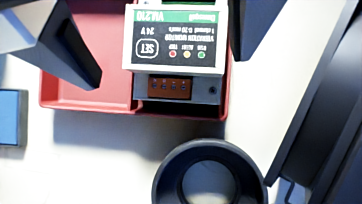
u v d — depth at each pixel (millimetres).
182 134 231
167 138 233
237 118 225
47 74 222
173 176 216
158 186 206
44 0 67
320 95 109
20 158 252
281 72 219
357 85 103
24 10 58
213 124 227
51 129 247
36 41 62
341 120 106
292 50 218
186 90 187
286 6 218
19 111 238
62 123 245
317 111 111
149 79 191
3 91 238
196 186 230
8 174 254
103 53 235
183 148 192
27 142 249
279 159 113
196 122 229
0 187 255
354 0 107
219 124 227
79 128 243
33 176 250
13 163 253
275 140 221
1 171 255
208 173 229
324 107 109
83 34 237
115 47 233
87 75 85
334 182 99
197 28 166
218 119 197
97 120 241
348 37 109
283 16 218
